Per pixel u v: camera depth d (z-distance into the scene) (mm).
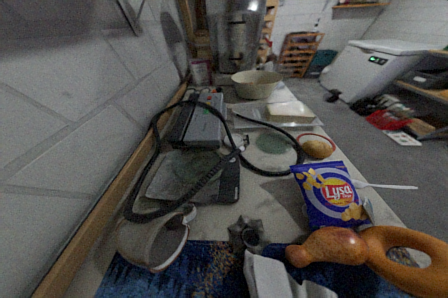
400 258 195
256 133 422
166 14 564
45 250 188
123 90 329
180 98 630
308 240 197
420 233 171
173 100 551
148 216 169
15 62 163
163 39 536
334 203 216
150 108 442
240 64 623
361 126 1635
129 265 203
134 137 366
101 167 271
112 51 301
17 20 166
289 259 185
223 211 255
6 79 157
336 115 1834
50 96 195
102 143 274
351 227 227
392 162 1230
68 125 217
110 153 292
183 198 169
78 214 229
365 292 173
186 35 781
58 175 203
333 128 1630
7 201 156
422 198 987
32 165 176
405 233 178
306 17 2195
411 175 1126
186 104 475
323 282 181
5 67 156
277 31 2374
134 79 370
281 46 2589
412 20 1763
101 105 274
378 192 1034
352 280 181
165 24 556
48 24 193
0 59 153
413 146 1361
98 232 232
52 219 196
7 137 157
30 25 176
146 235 161
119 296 180
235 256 205
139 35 392
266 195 274
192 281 187
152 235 160
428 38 1623
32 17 178
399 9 1895
